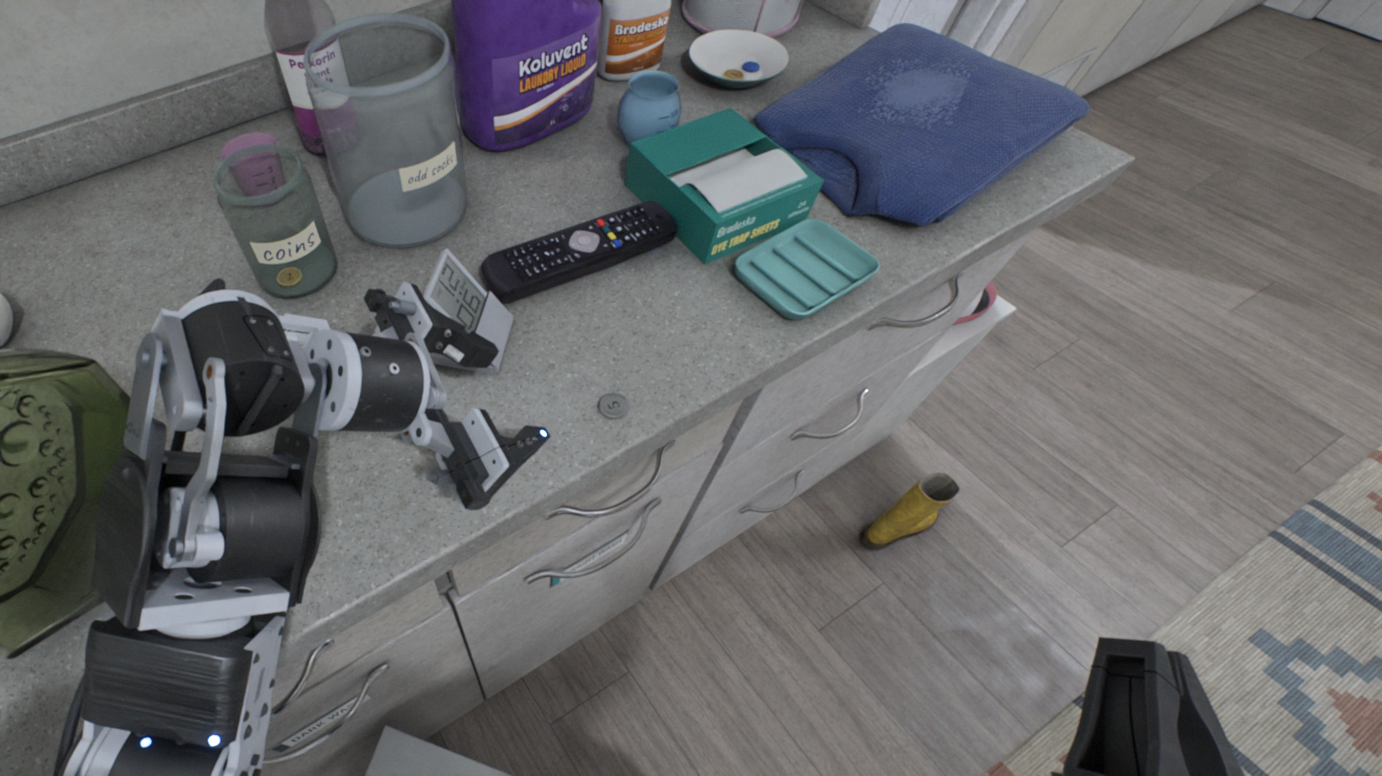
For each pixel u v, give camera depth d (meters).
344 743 0.836
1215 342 1.661
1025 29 1.648
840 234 0.614
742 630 1.314
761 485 1.046
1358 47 2.324
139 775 0.303
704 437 0.677
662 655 1.294
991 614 1.312
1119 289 1.771
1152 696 0.261
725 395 0.543
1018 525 1.413
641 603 1.353
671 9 0.895
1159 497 1.438
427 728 1.067
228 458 0.324
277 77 0.763
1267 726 1.189
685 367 0.555
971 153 0.638
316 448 0.334
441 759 0.788
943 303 0.801
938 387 1.620
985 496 1.454
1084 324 1.711
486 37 0.619
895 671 1.259
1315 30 2.393
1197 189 1.972
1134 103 2.218
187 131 0.754
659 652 1.297
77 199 0.715
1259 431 1.518
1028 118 0.646
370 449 0.522
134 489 0.277
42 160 0.698
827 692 1.243
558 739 1.217
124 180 0.730
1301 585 1.321
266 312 0.317
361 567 0.467
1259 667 1.242
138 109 0.711
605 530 0.740
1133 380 1.608
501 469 0.352
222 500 0.303
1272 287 1.752
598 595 0.998
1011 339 1.693
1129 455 1.496
